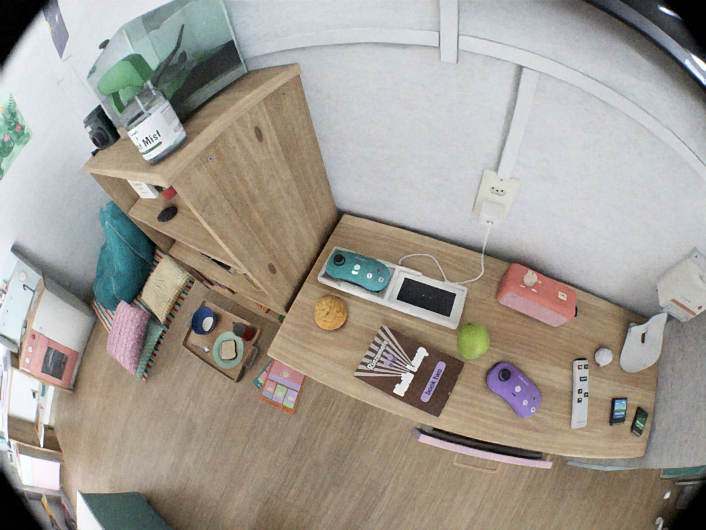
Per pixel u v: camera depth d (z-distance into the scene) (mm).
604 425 326
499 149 375
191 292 1254
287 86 362
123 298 1184
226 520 650
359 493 724
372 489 728
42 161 647
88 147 1010
